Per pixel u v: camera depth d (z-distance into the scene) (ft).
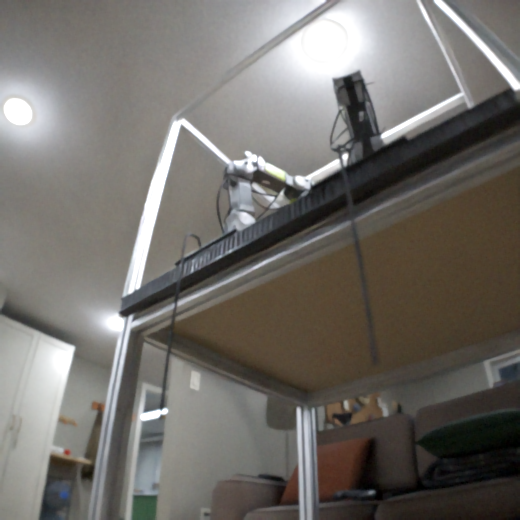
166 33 5.328
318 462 6.115
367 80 5.964
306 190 4.212
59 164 7.231
